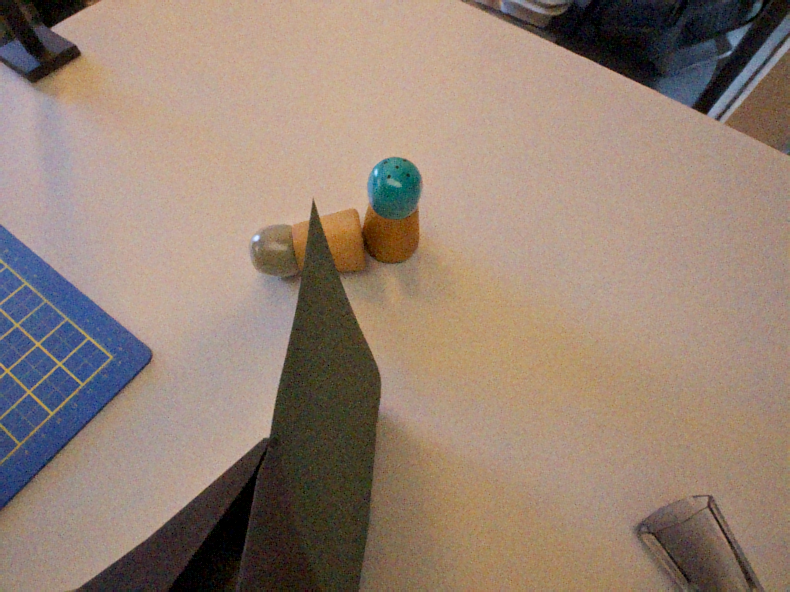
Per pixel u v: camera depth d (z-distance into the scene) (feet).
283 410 0.401
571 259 1.258
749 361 1.146
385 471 0.975
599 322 1.173
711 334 1.176
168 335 1.087
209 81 1.506
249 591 0.219
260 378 1.053
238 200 1.284
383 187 0.993
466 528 0.933
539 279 1.222
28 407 0.980
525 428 1.035
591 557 0.920
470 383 1.077
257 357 1.075
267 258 1.072
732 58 2.361
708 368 1.131
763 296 1.241
